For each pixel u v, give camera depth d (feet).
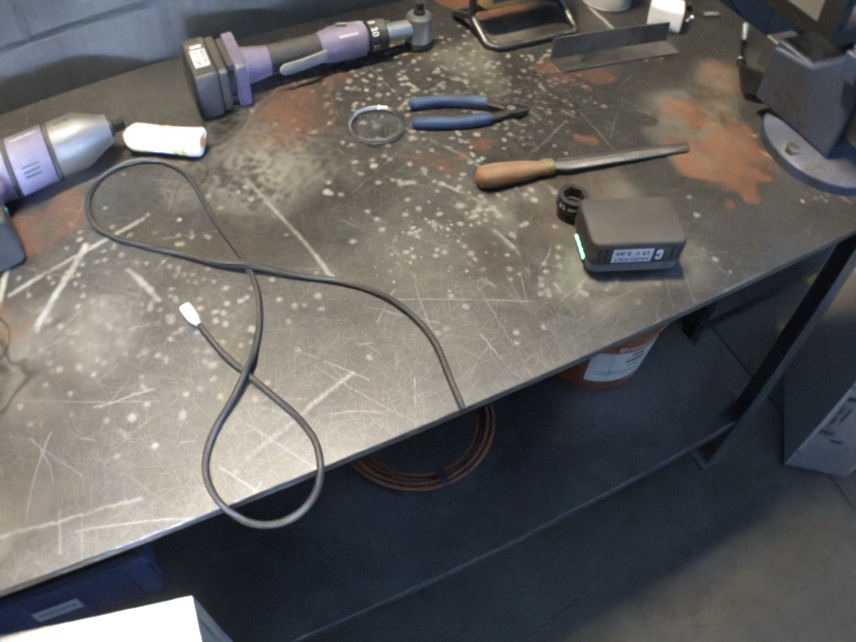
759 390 4.567
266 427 2.222
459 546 4.346
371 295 2.549
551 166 2.906
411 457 4.705
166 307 2.490
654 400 5.014
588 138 3.122
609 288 2.604
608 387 5.045
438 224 2.767
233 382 2.316
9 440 2.142
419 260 2.654
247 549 4.279
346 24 3.243
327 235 2.716
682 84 3.434
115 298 2.507
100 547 1.953
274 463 2.150
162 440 2.177
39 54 3.074
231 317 2.473
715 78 3.492
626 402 5.000
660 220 2.554
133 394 2.272
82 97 3.246
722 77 3.504
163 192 2.842
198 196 2.801
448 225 2.766
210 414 2.241
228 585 4.132
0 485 2.045
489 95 3.285
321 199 2.832
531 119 3.186
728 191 2.958
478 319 2.501
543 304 2.549
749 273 2.677
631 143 3.117
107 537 1.974
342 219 2.769
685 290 2.612
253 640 3.938
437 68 3.407
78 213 2.764
